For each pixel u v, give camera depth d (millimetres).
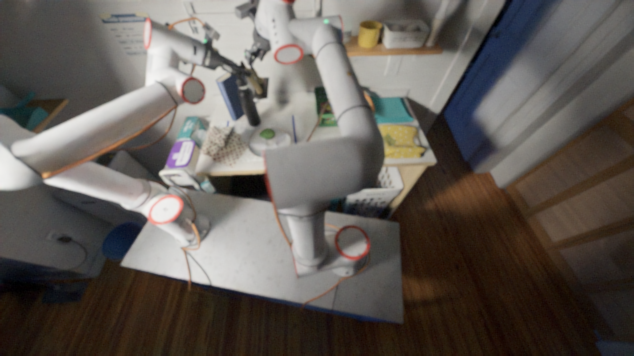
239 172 1005
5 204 1094
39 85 1113
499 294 1493
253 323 1399
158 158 1659
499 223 1795
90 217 1533
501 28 1749
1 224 1075
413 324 1395
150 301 1467
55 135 422
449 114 2451
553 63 1338
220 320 1407
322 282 810
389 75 1185
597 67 1192
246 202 1003
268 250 877
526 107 1562
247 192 1737
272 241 899
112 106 484
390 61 1117
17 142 398
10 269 1288
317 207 387
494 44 1819
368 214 1683
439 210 1864
